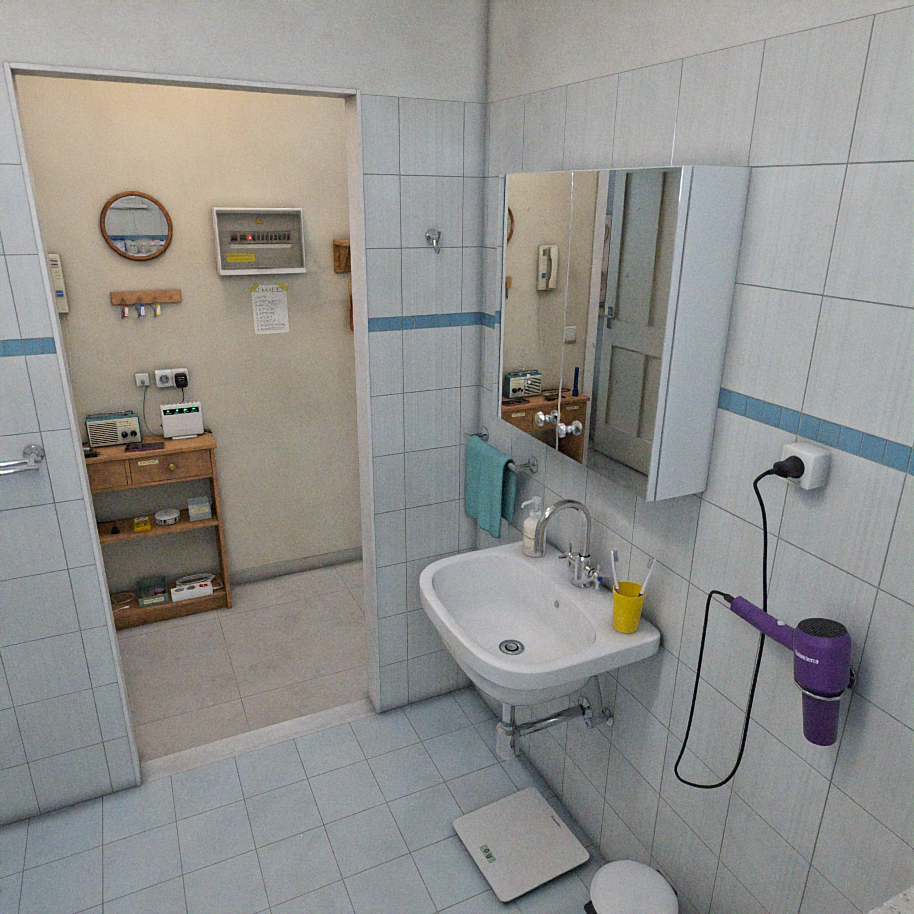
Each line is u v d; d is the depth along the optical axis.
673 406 1.354
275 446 3.320
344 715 2.594
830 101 1.104
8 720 2.030
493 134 2.045
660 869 1.798
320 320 3.224
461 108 2.037
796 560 1.284
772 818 1.425
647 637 1.630
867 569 1.158
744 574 1.402
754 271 1.280
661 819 1.765
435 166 2.057
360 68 1.889
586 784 2.076
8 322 1.726
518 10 1.847
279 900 1.911
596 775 2.018
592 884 1.680
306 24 1.801
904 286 1.040
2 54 1.564
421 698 2.673
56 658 2.033
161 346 2.969
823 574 1.236
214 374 3.098
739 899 1.546
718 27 1.280
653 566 1.594
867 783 1.213
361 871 1.997
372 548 2.368
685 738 1.523
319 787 2.277
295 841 2.086
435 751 2.432
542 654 1.793
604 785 1.986
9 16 1.549
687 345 1.321
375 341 2.147
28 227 1.683
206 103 2.762
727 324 1.347
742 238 1.294
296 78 1.830
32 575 1.935
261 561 3.474
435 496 2.415
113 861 2.015
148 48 1.675
